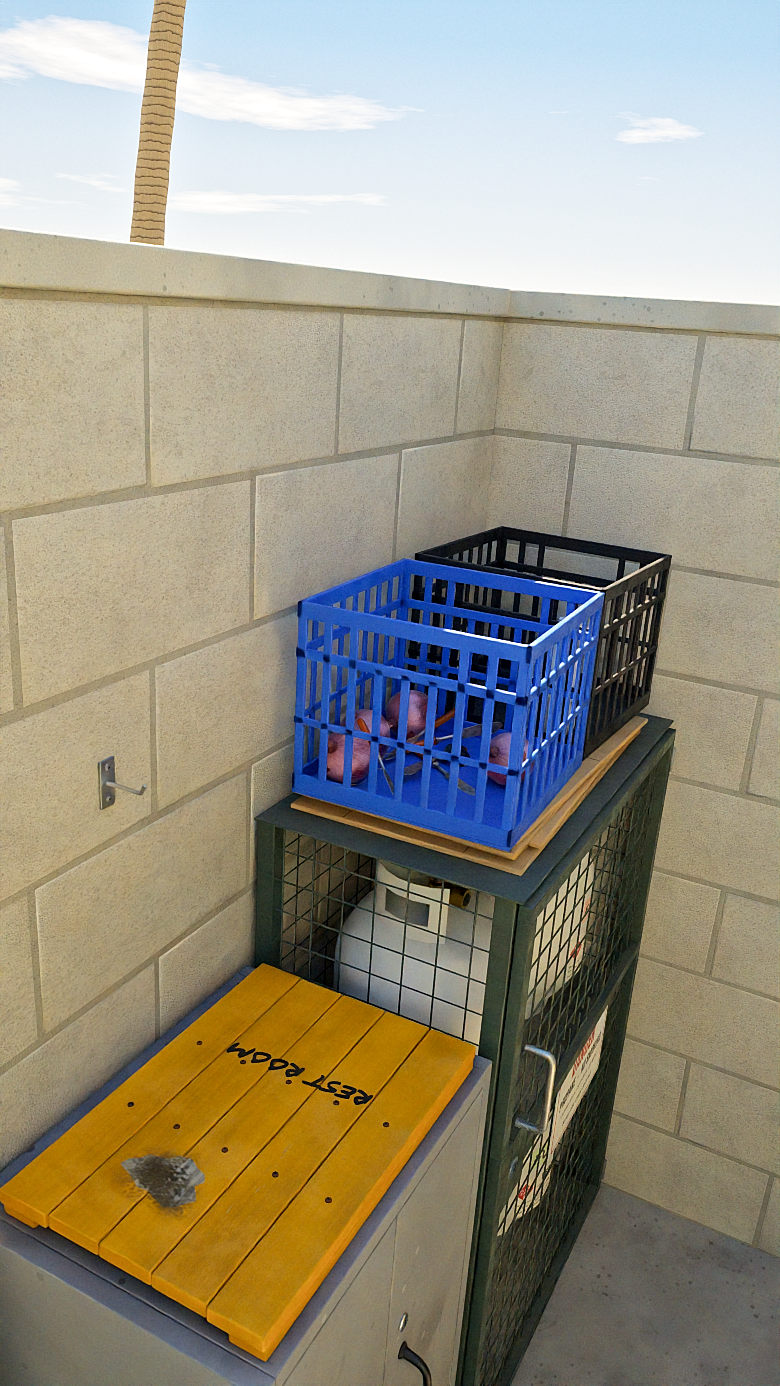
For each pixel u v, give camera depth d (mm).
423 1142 1264
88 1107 1283
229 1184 1142
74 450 1064
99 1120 1215
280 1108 1252
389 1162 1184
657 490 1903
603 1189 2379
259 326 1291
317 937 1806
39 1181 1128
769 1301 2132
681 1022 2182
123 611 1183
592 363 1895
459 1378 1641
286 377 1365
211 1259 1050
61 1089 1268
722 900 2066
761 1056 2119
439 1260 1387
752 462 1816
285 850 1510
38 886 1158
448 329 1750
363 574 1670
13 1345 1138
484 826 1378
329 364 1450
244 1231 1084
